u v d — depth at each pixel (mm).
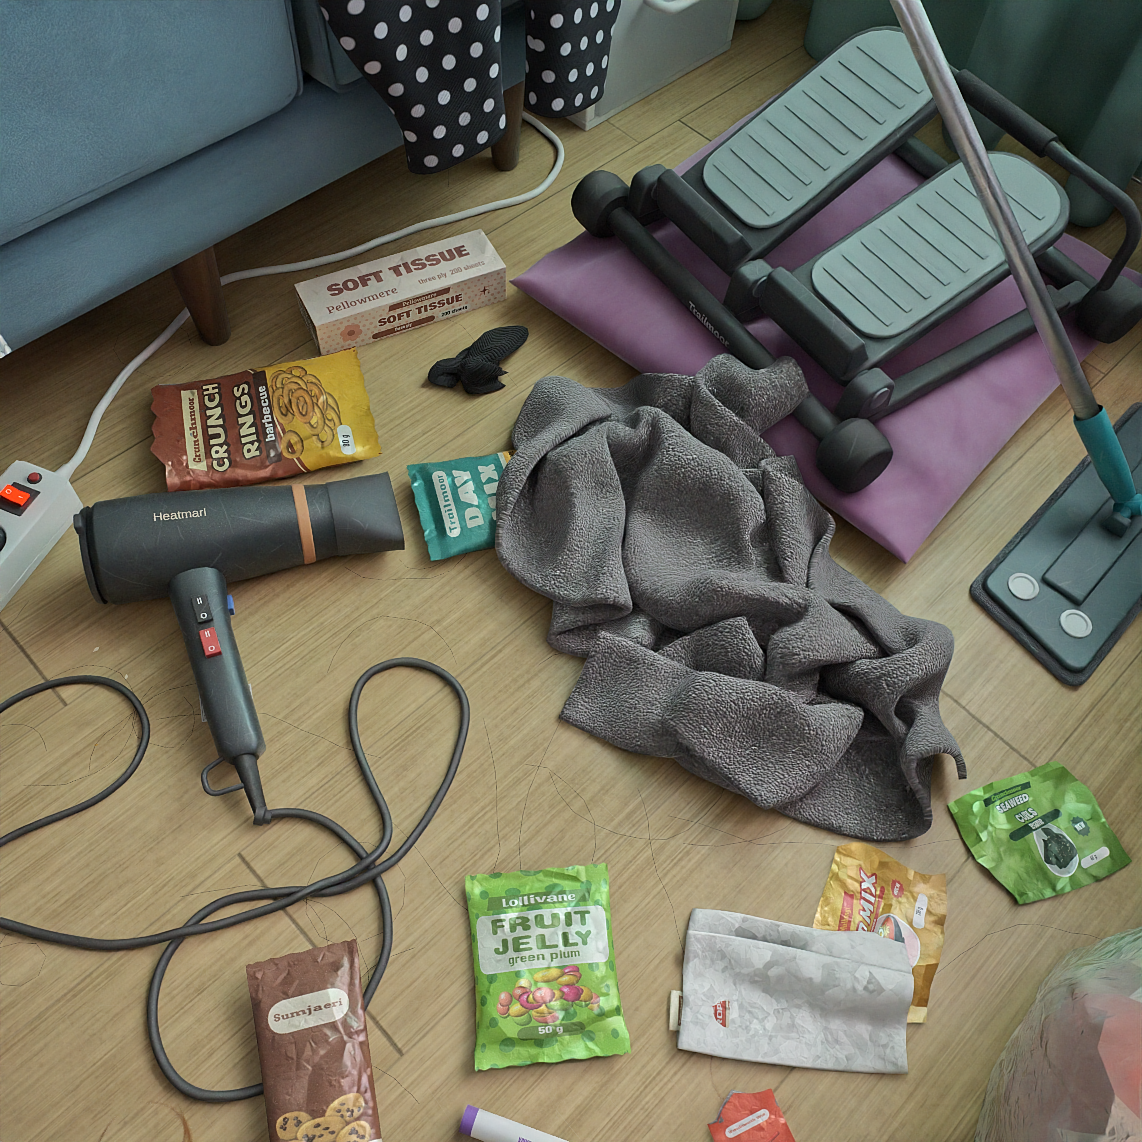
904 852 812
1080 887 803
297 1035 704
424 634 892
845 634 836
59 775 813
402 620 898
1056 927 788
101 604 892
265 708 850
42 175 746
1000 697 886
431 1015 735
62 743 826
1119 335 1040
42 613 885
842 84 1014
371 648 883
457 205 1178
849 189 1126
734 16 1319
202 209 886
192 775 818
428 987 745
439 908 774
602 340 1035
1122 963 677
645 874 794
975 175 835
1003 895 798
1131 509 948
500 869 791
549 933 754
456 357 1049
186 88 780
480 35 887
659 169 1045
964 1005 755
